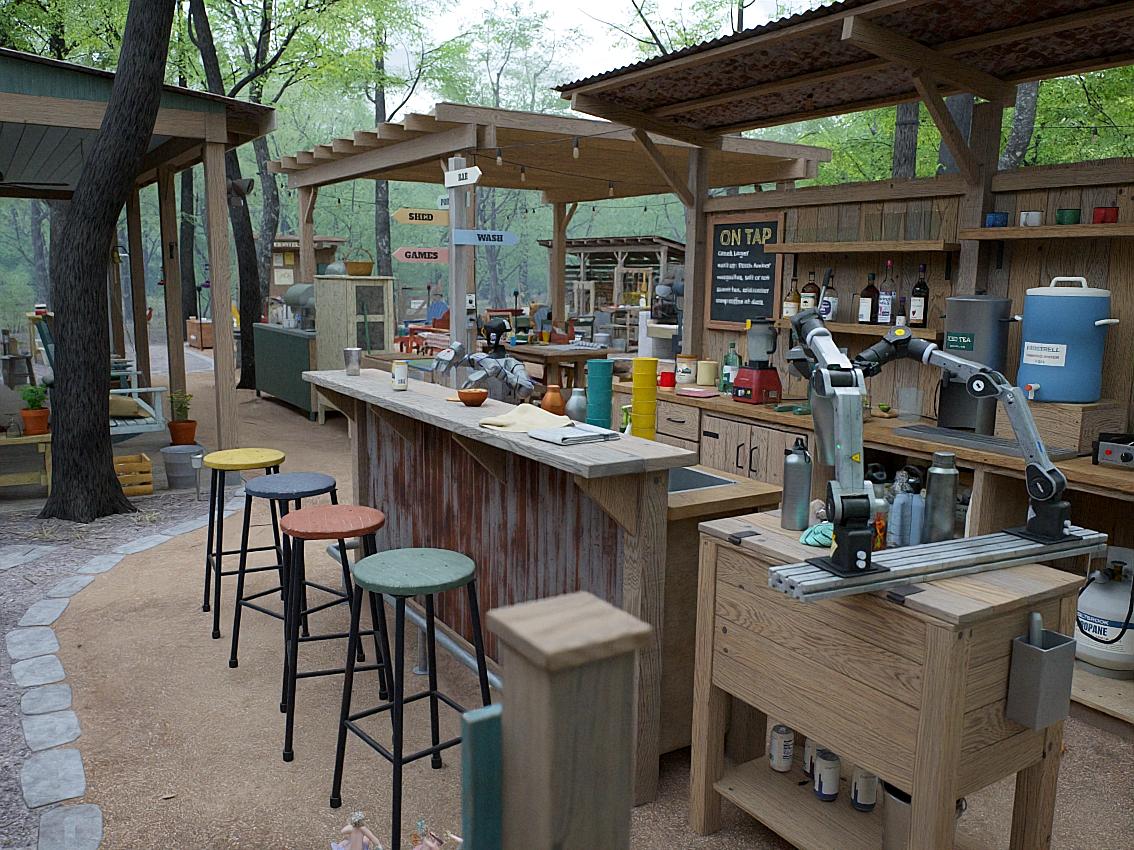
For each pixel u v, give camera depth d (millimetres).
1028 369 3562
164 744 3074
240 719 3251
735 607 2424
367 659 3763
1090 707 3295
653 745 2745
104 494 5841
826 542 2292
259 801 2753
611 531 2819
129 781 2850
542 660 756
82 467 5726
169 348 8149
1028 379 3559
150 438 8533
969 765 1985
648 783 2757
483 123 7567
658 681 2716
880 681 2040
